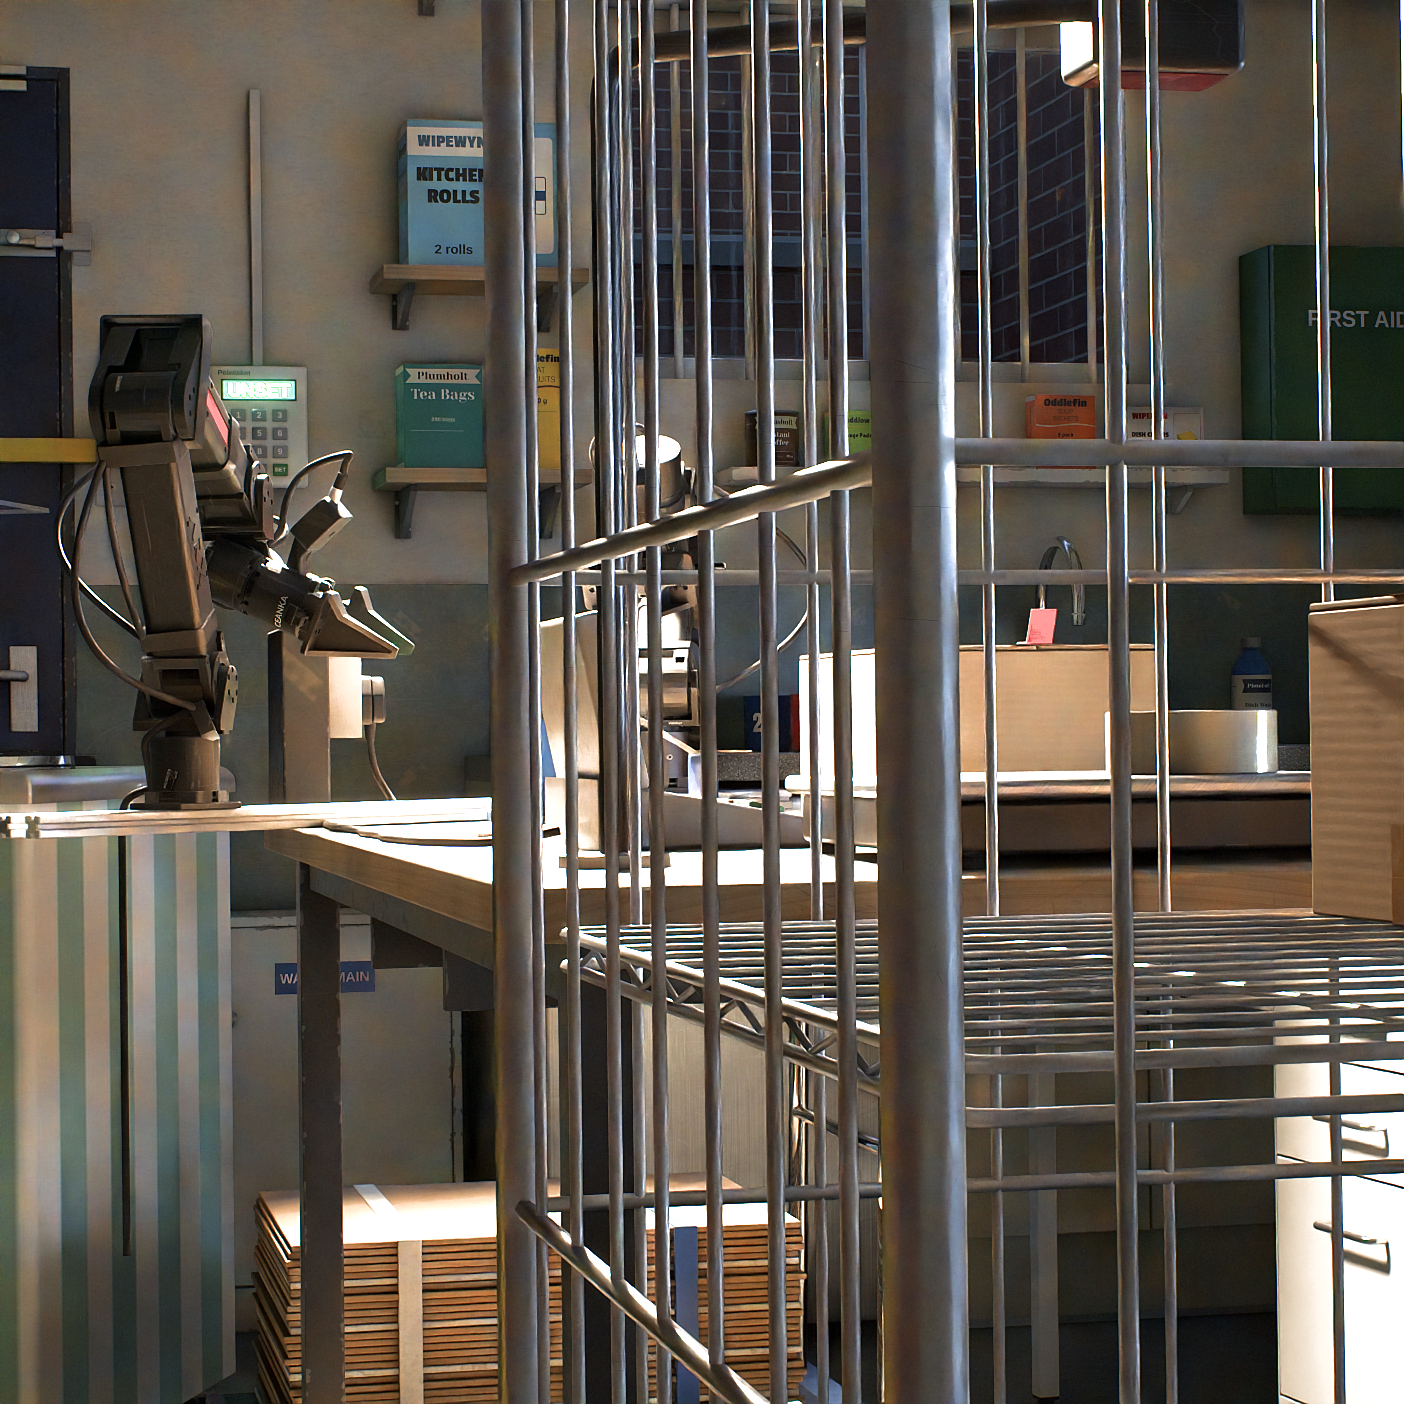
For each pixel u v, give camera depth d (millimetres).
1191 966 1217
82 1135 3821
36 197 5220
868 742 2656
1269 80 5693
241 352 5290
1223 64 1964
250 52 5299
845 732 939
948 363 859
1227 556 5664
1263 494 5576
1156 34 1598
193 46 5279
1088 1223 5001
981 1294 5029
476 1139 5279
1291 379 5532
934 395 856
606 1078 1717
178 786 2788
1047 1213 4434
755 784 5471
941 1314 852
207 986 4257
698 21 1117
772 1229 1025
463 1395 3397
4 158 5210
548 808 2414
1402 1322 3446
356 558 5327
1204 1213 5043
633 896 1534
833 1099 4872
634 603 1536
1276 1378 4604
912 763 854
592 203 1955
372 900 2676
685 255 8456
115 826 2724
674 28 5486
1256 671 5528
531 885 1469
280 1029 5088
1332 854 1510
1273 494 5535
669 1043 4817
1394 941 1343
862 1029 983
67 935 3784
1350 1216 3557
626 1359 1718
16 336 5210
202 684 2803
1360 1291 3536
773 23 1961
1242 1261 5125
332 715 3124
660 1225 1200
